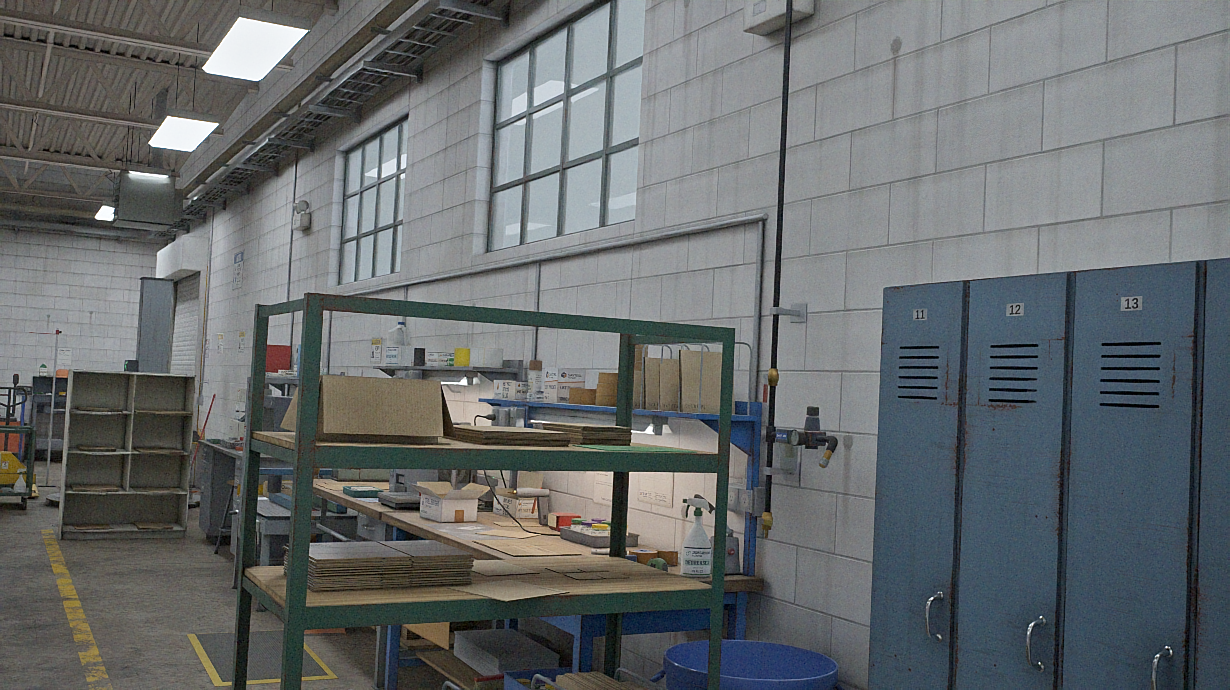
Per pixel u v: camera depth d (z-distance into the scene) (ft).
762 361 14.073
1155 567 7.467
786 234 13.805
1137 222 9.558
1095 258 9.901
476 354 20.088
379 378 9.754
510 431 10.345
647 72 17.065
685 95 16.066
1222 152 8.930
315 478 26.060
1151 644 7.458
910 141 12.015
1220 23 9.012
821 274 13.173
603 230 17.990
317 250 33.989
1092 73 10.048
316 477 26.071
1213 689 7.068
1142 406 8.456
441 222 24.607
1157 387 7.536
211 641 21.472
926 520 9.297
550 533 16.940
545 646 18.880
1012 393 8.599
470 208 23.141
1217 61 9.015
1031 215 10.545
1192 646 7.249
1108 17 9.938
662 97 16.628
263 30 25.323
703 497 15.033
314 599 9.263
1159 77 9.460
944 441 9.177
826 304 13.060
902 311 9.694
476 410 22.181
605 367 17.648
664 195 16.403
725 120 15.132
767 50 14.391
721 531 10.793
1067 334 8.226
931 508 9.256
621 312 17.309
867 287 12.464
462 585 10.245
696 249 15.562
